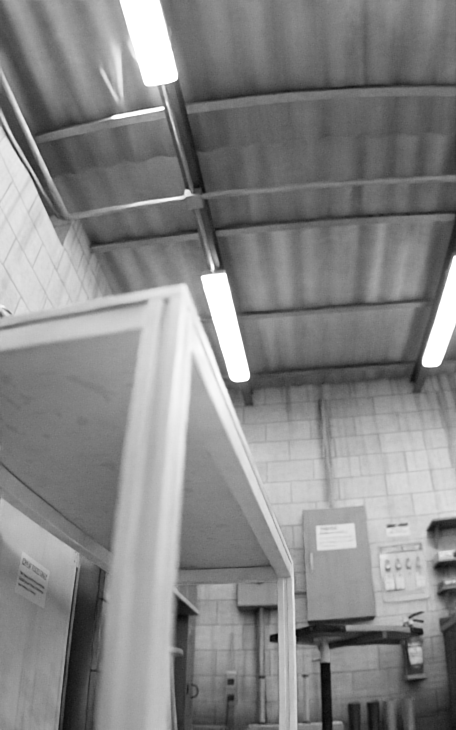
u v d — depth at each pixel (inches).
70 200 115.20
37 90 87.89
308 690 127.23
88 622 53.23
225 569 51.79
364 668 128.50
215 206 117.37
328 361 180.04
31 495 36.72
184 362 19.64
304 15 76.01
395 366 177.10
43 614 43.80
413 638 126.43
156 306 20.51
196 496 36.67
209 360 24.04
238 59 85.05
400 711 118.76
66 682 46.16
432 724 114.51
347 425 179.12
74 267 116.67
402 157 103.84
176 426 17.41
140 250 129.72
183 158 94.66
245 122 97.38
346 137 99.32
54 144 101.24
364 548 144.80
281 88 90.53
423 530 151.10
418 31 76.98
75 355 21.48
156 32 69.53
